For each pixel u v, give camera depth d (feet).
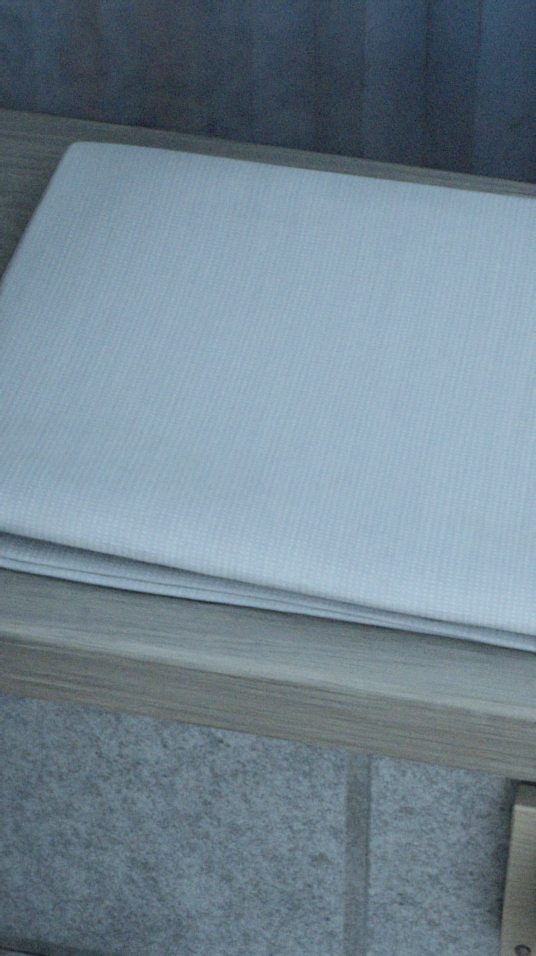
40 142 2.081
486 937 2.867
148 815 2.807
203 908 2.915
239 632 1.670
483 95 2.061
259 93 2.095
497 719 1.642
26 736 2.743
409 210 1.966
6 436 1.728
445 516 1.711
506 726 1.646
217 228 1.942
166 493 1.686
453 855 2.770
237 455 1.743
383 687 1.644
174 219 1.943
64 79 2.127
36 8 2.066
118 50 2.100
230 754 2.708
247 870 2.850
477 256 1.933
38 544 1.700
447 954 2.902
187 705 1.682
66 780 2.786
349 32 2.044
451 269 1.923
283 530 1.668
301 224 1.949
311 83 2.109
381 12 2.023
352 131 2.111
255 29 2.047
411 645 1.673
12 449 1.712
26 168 2.051
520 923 2.766
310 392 1.813
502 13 2.009
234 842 2.817
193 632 1.667
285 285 1.904
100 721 2.704
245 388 1.812
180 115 2.140
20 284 1.863
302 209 1.960
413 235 1.946
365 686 1.645
